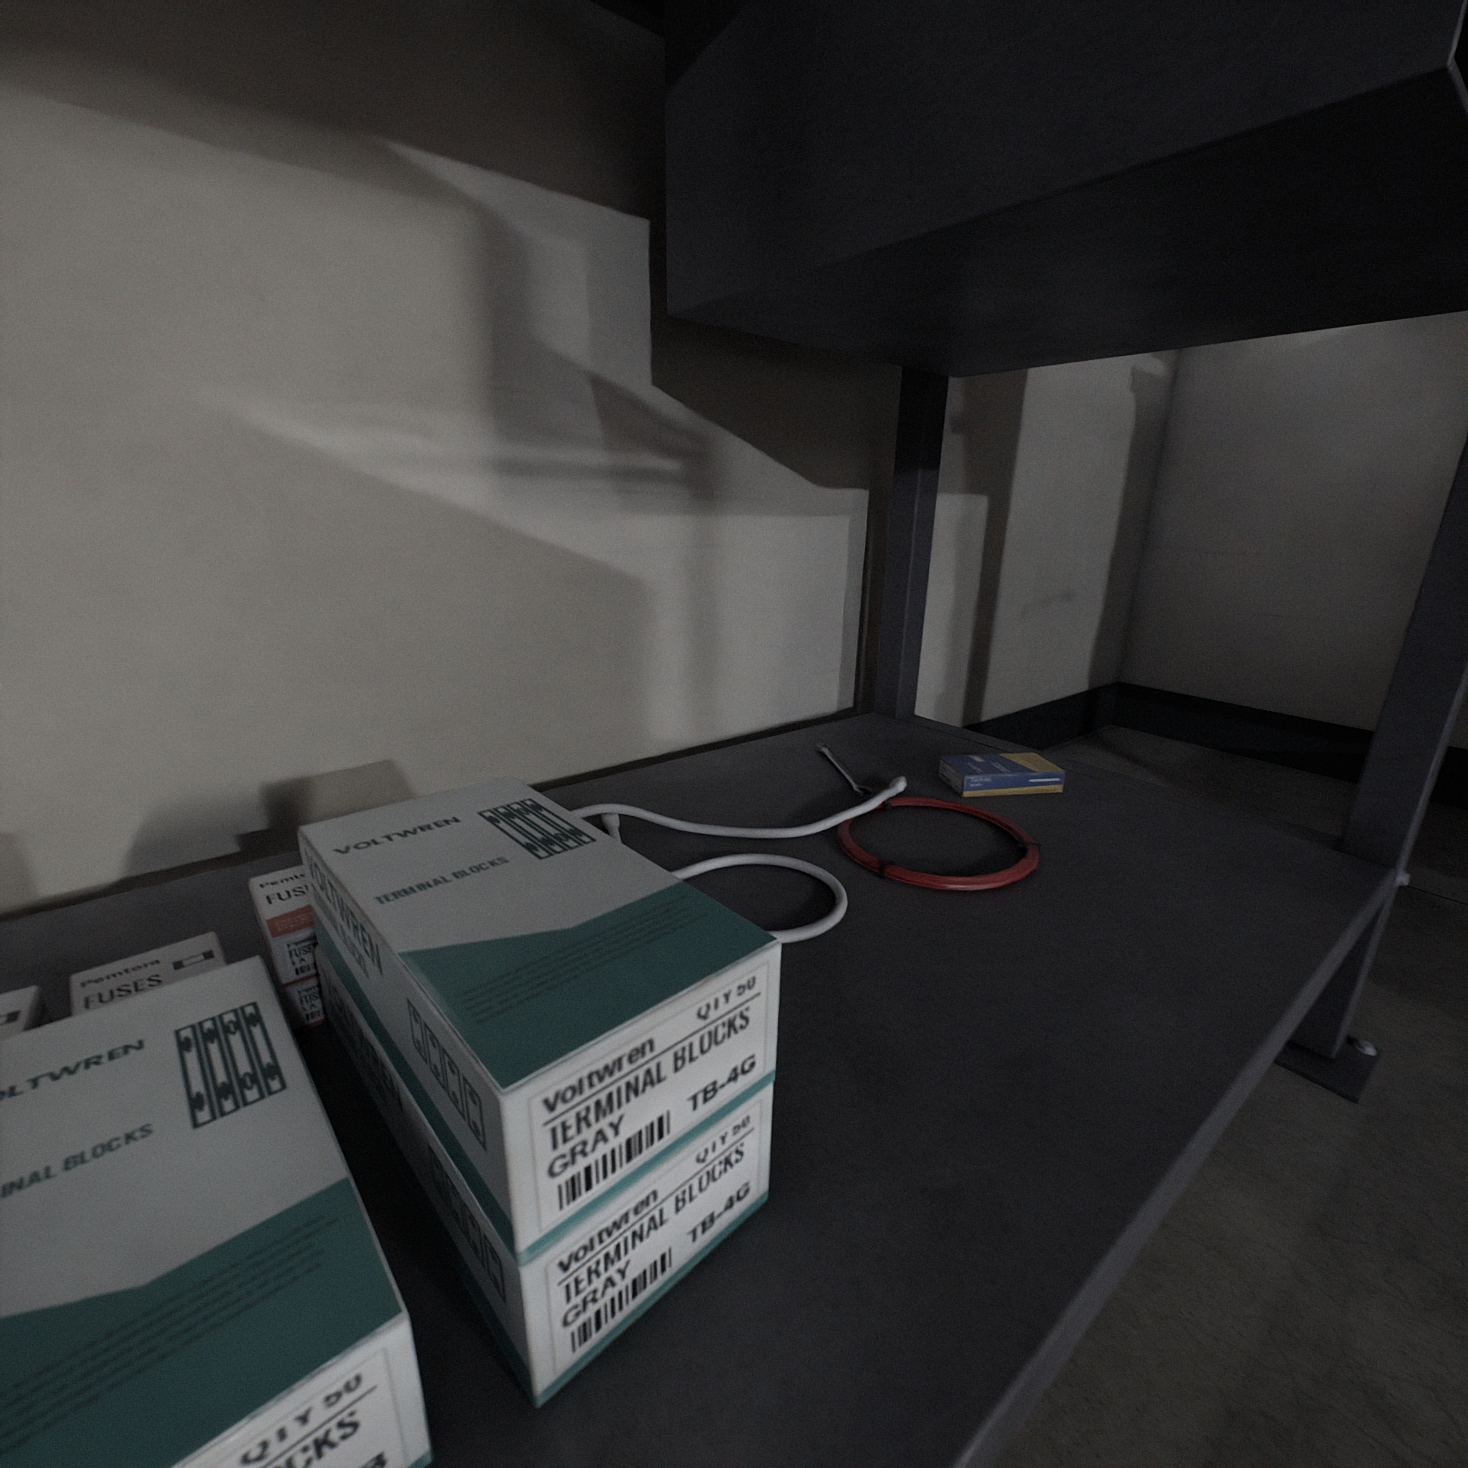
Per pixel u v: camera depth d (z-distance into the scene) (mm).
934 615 1099
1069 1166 296
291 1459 170
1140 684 1561
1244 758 1418
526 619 685
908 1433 209
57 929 437
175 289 473
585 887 269
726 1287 247
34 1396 164
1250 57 260
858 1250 261
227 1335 176
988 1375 224
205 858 567
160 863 549
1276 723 1377
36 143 420
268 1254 195
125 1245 197
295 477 541
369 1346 177
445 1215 246
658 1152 222
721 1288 247
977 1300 245
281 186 494
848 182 402
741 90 450
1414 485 1173
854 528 939
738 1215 266
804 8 403
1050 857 560
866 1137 307
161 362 478
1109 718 1610
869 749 799
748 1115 254
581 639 728
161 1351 173
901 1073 343
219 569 526
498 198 580
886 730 868
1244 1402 388
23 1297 183
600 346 664
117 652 501
